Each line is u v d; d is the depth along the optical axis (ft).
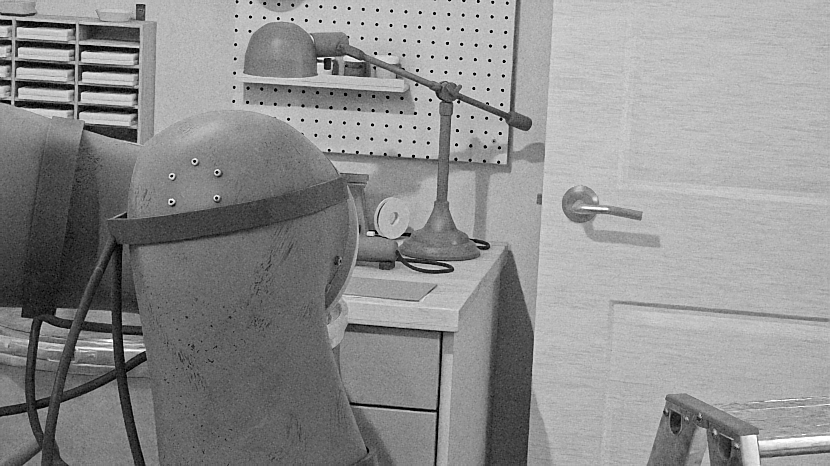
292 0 12.437
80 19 12.561
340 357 10.756
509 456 12.747
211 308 4.115
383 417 10.769
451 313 10.581
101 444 8.879
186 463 4.198
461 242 11.897
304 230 4.210
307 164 4.296
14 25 12.536
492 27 12.266
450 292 10.976
